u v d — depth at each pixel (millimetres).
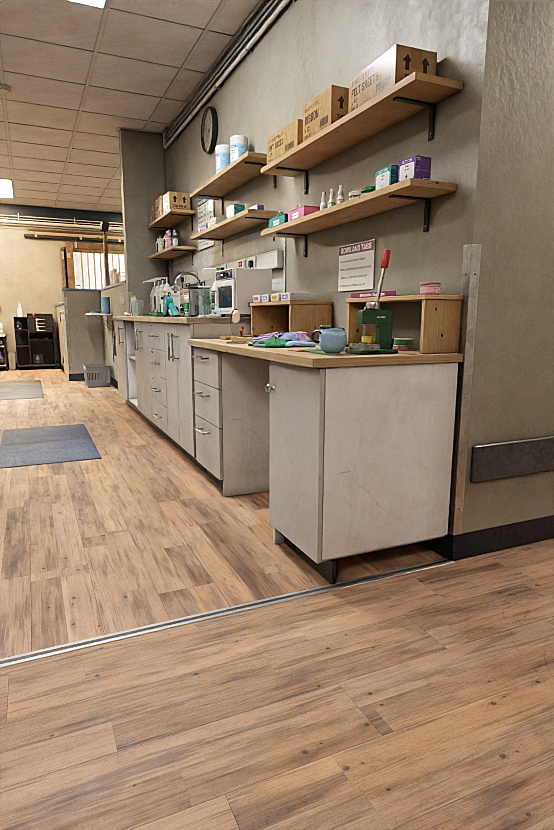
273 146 2784
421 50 1889
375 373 1800
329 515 1820
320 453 1767
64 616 1678
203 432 2968
